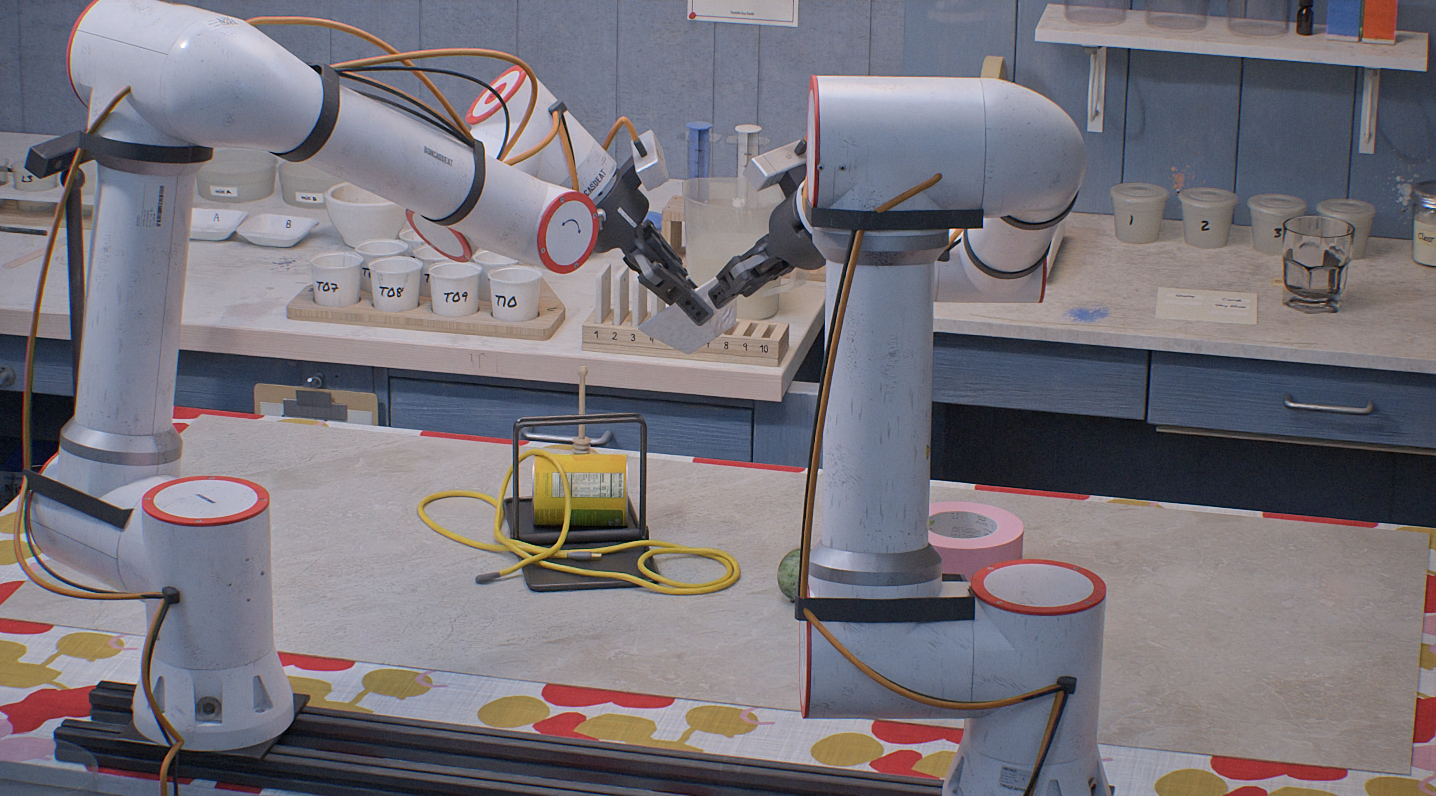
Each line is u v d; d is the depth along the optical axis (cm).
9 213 451.7
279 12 478.7
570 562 364.1
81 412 317.9
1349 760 322.5
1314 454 469.0
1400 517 469.4
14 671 335.9
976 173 286.8
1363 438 417.8
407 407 415.0
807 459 406.8
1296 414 418.6
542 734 318.5
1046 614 291.7
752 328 407.9
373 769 310.8
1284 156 454.9
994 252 314.2
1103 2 453.3
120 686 326.1
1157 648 346.5
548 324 410.6
